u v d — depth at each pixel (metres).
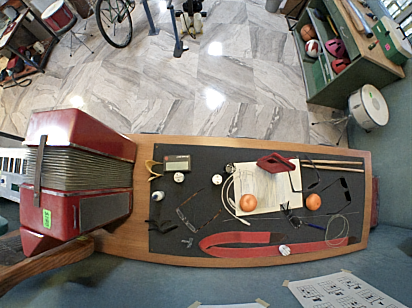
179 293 0.418
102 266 0.494
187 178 0.631
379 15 0.742
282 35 1.655
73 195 0.289
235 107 1.514
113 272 0.473
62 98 1.533
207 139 0.654
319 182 0.583
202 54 1.593
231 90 1.537
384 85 0.903
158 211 0.614
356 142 1.354
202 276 0.530
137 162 0.641
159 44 1.613
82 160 0.328
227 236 0.603
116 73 1.564
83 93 1.537
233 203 0.610
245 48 1.611
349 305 0.273
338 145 1.480
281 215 0.614
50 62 1.616
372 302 0.247
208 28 1.649
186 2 1.600
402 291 0.227
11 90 1.576
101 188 0.407
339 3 0.761
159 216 0.612
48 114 0.282
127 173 0.576
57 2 0.923
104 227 0.606
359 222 0.606
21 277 0.201
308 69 1.515
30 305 0.196
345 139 1.489
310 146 0.655
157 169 0.635
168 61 1.579
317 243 0.596
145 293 0.395
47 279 0.317
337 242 0.595
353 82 1.016
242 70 1.569
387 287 0.277
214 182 0.580
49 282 0.308
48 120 0.281
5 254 0.217
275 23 1.684
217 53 1.596
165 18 1.676
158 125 1.488
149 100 1.520
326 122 1.510
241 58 1.590
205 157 0.642
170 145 0.647
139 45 1.614
